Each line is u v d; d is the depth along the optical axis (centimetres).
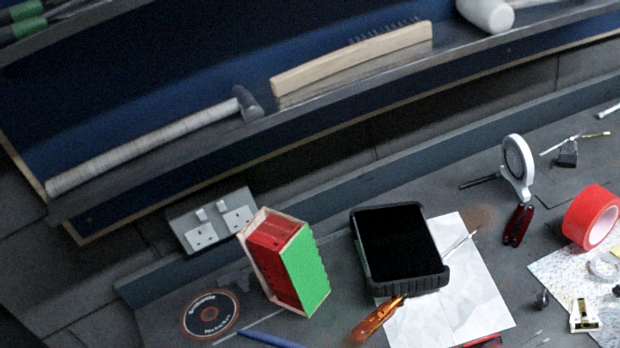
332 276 99.3
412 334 92.1
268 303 96.2
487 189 111.3
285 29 75.2
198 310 95.3
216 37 70.2
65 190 66.5
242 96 73.2
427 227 101.0
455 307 95.0
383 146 105.2
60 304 87.4
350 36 82.0
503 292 96.9
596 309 94.2
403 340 91.5
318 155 98.2
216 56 72.3
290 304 94.7
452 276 98.7
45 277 82.1
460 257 101.1
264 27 73.2
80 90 64.1
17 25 46.9
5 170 66.4
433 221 106.2
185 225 87.8
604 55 119.4
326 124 91.8
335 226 106.2
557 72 115.7
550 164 115.5
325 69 78.4
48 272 81.8
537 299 92.9
